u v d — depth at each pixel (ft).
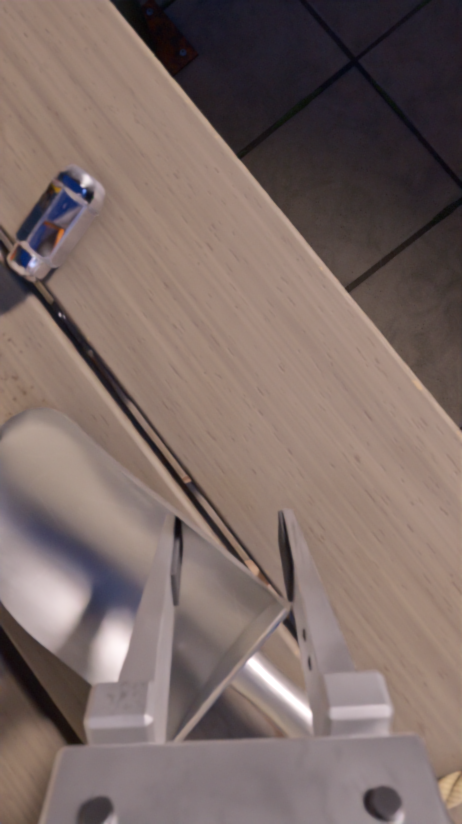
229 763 0.375
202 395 0.770
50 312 0.829
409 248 3.177
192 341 0.773
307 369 0.755
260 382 0.762
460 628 0.726
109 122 0.793
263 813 0.347
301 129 3.260
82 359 0.803
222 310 0.769
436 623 0.730
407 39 3.197
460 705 0.724
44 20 0.807
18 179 0.807
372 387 0.745
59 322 0.835
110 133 0.792
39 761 0.786
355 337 0.748
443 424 0.734
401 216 3.186
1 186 0.809
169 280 0.779
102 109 0.794
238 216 0.769
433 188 3.169
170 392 0.775
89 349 2.695
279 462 0.757
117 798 0.358
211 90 3.327
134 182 0.787
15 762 0.790
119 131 0.791
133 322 0.783
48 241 0.736
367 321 0.748
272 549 0.755
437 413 0.735
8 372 0.803
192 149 0.779
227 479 0.764
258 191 0.767
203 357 0.771
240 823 0.342
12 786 0.790
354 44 3.233
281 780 0.364
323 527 0.748
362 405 0.746
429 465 0.735
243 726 0.755
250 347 0.764
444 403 3.138
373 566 0.740
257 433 0.761
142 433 0.813
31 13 0.809
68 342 0.802
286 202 3.261
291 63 3.277
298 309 0.758
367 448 0.744
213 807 0.351
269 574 0.755
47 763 0.785
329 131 3.241
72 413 0.791
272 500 0.757
